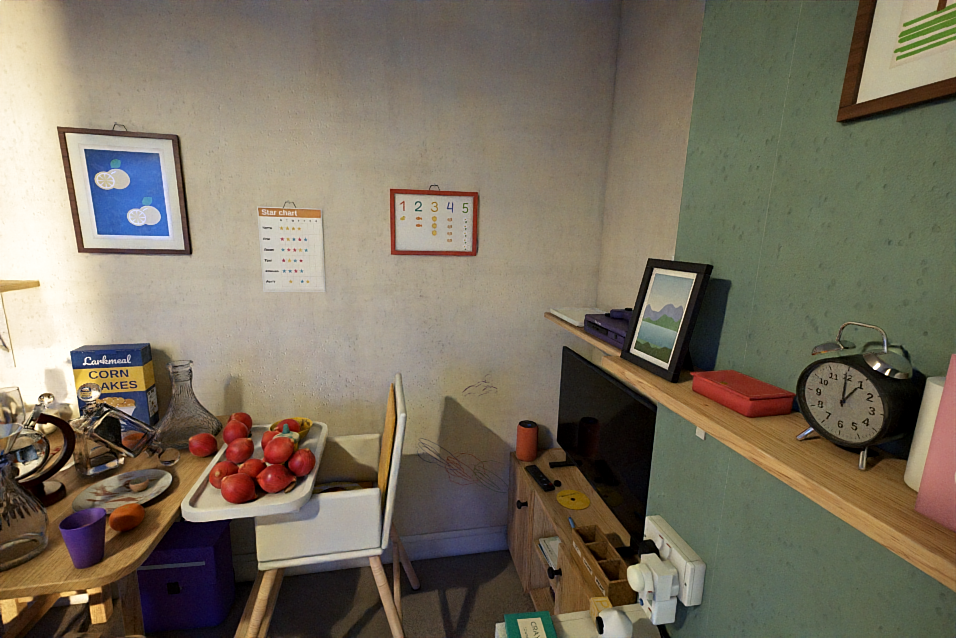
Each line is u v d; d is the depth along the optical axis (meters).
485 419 1.898
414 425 1.843
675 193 1.359
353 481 1.541
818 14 0.598
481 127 1.655
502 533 2.012
